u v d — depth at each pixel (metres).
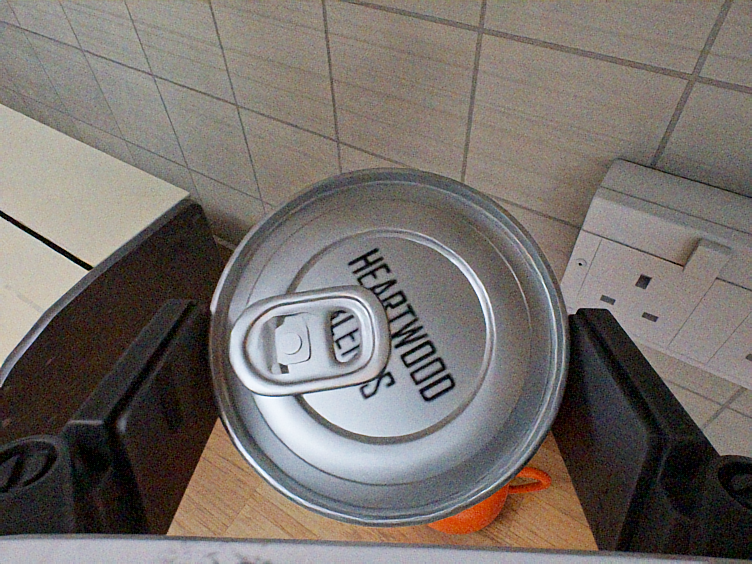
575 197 0.294
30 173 0.393
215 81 0.408
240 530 0.393
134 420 0.079
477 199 0.115
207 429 0.113
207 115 0.446
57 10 0.468
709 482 0.068
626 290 0.271
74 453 0.079
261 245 0.118
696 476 0.076
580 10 0.229
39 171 0.394
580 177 0.284
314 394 0.106
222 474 0.421
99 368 0.350
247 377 0.106
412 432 0.103
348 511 0.100
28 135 0.427
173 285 0.378
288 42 0.338
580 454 0.099
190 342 0.102
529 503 0.396
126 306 0.348
